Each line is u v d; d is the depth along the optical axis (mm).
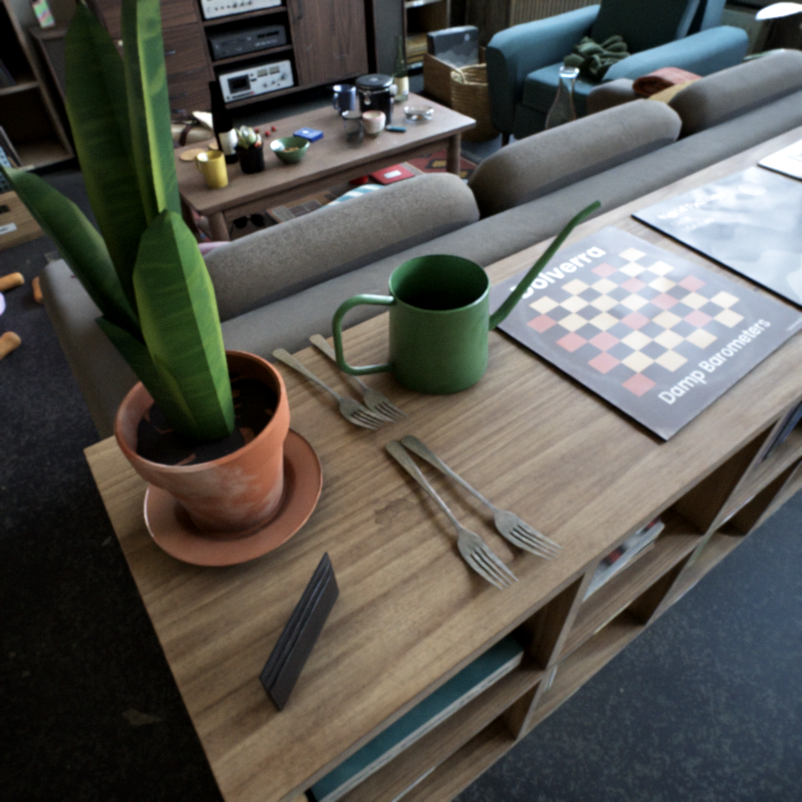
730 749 1074
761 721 1104
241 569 515
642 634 1233
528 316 747
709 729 1099
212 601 494
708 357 681
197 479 435
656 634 1231
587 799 1029
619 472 574
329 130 2173
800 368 669
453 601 487
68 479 1584
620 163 1155
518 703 935
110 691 1188
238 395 514
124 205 399
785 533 1388
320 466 568
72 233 388
